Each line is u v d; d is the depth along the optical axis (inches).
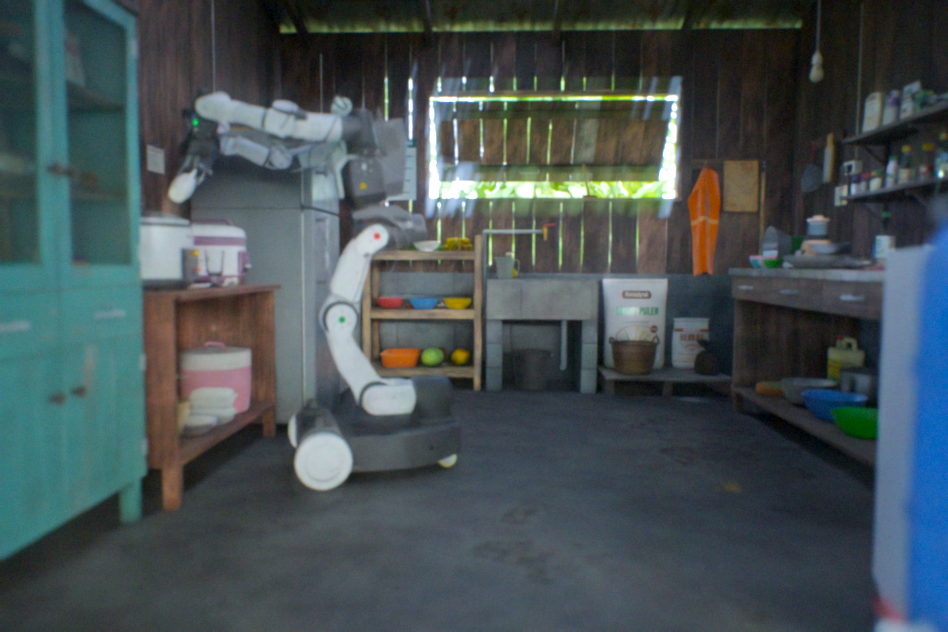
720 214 198.10
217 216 139.68
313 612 68.34
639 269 200.04
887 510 69.00
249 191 139.08
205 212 139.73
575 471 115.17
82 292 78.44
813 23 184.76
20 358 68.44
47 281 72.40
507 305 182.55
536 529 89.95
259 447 129.19
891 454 67.90
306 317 140.23
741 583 74.98
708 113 196.43
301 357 140.83
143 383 91.91
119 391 86.17
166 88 132.89
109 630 64.82
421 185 201.19
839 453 126.94
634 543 85.59
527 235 200.80
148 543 84.90
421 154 200.62
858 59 161.06
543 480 110.31
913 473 37.36
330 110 200.89
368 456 109.12
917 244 137.55
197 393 118.46
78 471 77.95
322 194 145.40
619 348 183.02
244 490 104.79
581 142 210.43
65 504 75.70
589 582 75.05
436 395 117.63
